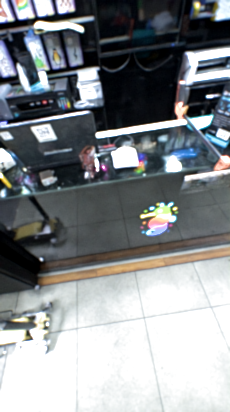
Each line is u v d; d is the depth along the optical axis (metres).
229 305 1.197
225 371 1.003
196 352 1.065
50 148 0.630
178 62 1.307
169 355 1.068
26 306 1.314
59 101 1.297
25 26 1.193
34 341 1.049
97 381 1.028
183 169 0.649
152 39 1.129
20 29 1.208
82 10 1.168
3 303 1.342
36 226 0.856
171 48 1.234
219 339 1.092
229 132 0.661
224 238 1.343
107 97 1.438
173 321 1.171
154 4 0.998
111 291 1.322
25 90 1.289
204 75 1.380
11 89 1.338
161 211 0.894
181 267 1.382
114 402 0.970
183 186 0.796
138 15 1.027
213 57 1.324
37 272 1.417
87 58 1.375
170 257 1.439
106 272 1.413
